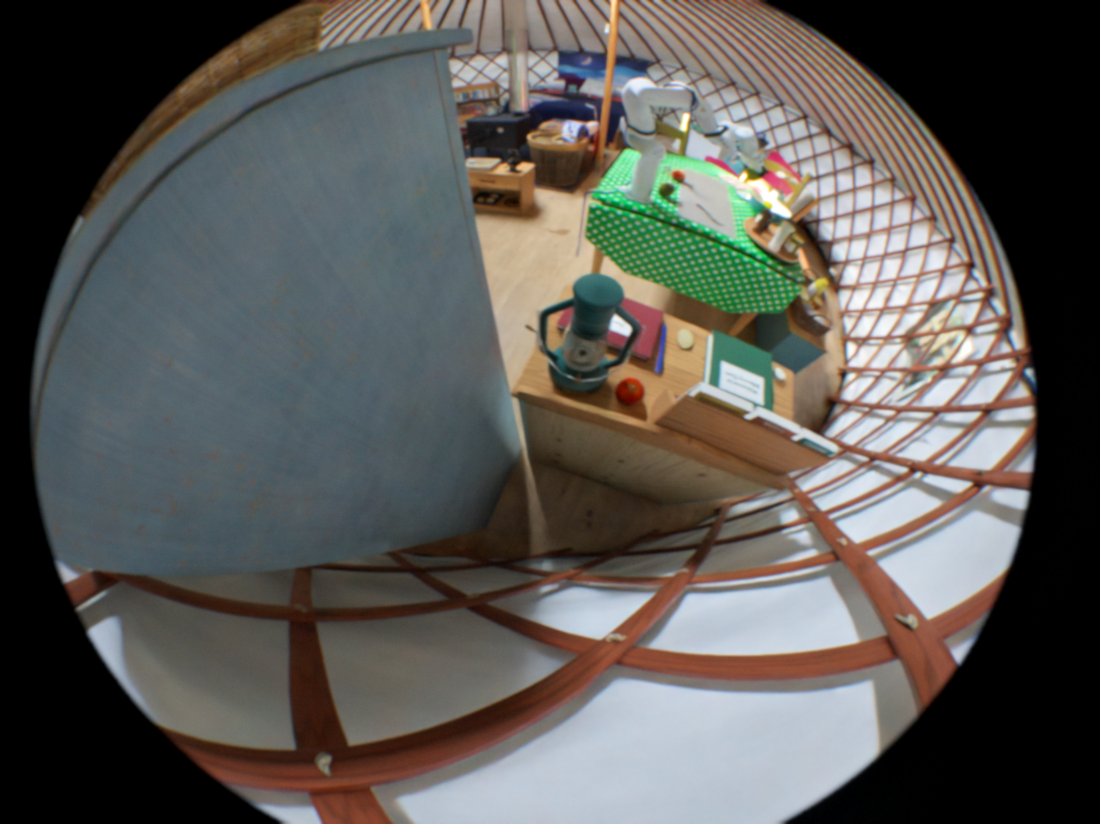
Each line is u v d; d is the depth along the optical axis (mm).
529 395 635
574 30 1340
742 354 656
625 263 1290
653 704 180
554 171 2046
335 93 68
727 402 417
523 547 1284
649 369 681
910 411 540
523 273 1816
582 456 969
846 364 1493
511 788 80
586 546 1280
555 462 1235
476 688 250
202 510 109
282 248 116
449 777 86
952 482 181
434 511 562
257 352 132
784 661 140
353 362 224
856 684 64
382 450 317
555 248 1903
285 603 365
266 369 143
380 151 133
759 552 579
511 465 1323
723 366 644
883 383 963
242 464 141
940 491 207
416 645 356
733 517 970
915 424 508
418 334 302
